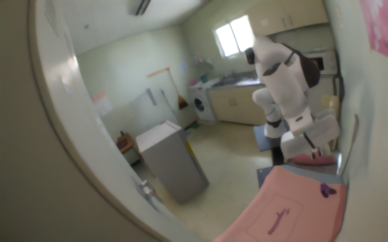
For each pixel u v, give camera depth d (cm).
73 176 12.6
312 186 37.2
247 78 232.0
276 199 41.1
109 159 29.3
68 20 83.2
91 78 198.6
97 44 188.9
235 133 240.7
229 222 100.0
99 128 39.1
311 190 36.0
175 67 306.8
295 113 30.3
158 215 35.4
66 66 23.5
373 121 17.3
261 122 213.1
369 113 20.8
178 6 199.6
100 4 97.4
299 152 34.2
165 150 121.3
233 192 132.1
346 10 24.1
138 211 21.6
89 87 197.7
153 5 162.7
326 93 114.8
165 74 292.9
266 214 37.3
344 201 23.3
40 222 6.2
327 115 27.9
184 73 322.4
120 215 16.5
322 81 113.6
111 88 224.8
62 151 11.9
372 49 13.7
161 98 290.6
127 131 247.9
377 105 15.0
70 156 13.0
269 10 135.1
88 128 25.0
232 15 204.6
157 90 284.0
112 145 47.0
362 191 14.3
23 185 6.1
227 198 127.6
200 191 149.5
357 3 12.4
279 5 121.7
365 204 10.0
